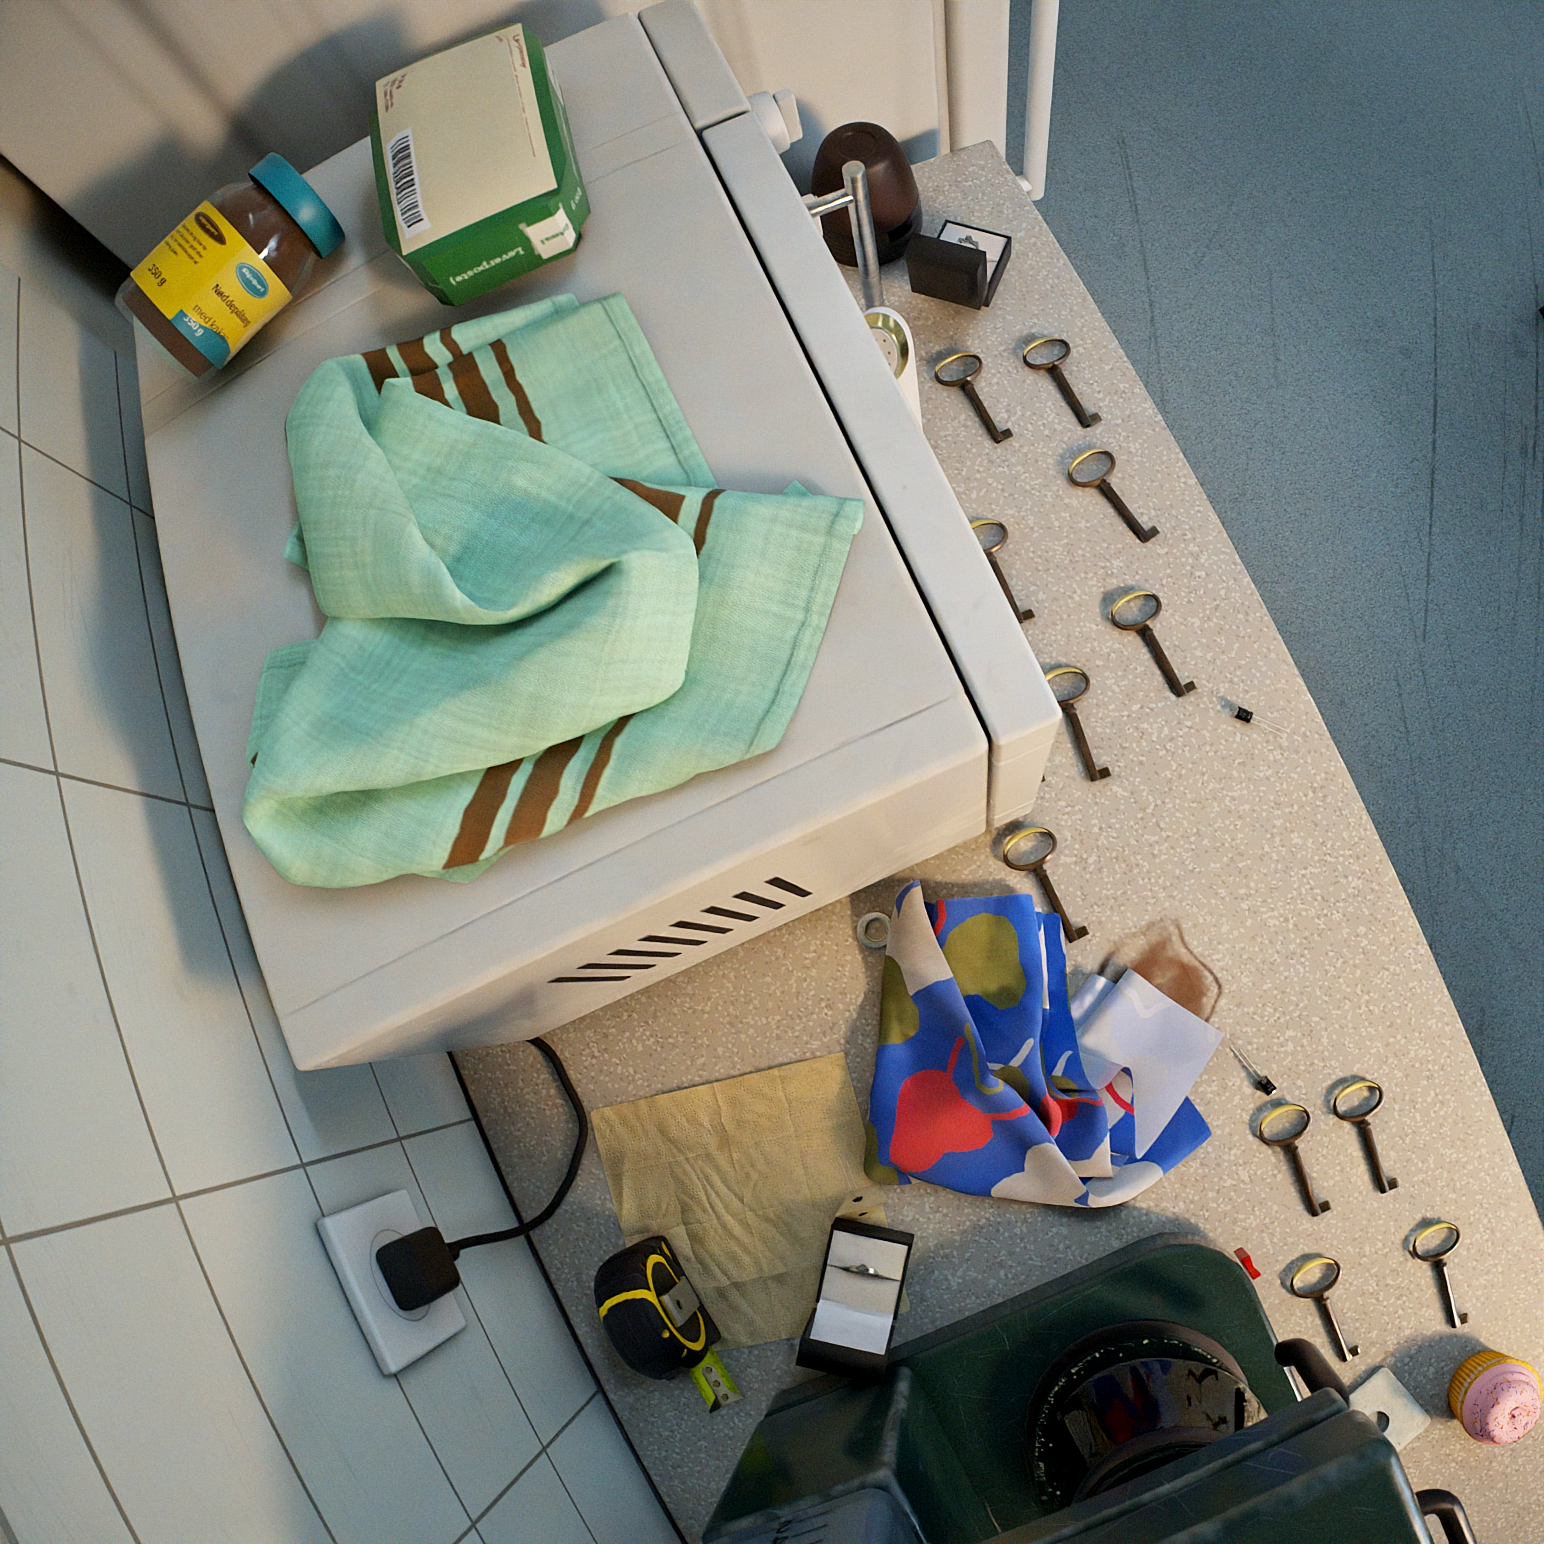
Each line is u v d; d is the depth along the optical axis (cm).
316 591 39.7
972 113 76.5
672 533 39.5
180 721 50.0
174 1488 28.6
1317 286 169.8
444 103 38.8
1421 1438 63.9
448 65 39.0
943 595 42.2
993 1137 63.9
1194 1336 60.2
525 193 38.7
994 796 54.5
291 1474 34.9
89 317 49.7
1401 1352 64.6
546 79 39.7
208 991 44.7
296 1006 40.3
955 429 71.1
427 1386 47.4
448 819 39.1
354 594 39.0
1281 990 67.2
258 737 40.5
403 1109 58.3
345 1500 37.1
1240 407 167.2
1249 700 69.1
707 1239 65.2
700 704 41.1
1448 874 159.1
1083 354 71.8
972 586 42.2
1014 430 71.1
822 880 55.5
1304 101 174.6
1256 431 166.7
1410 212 171.9
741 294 43.5
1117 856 68.1
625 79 45.1
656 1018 67.1
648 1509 61.7
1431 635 163.1
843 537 41.2
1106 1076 63.4
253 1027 47.2
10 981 31.7
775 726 40.8
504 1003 47.4
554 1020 61.4
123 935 39.8
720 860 40.9
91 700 42.5
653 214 44.0
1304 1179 65.3
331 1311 43.2
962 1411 60.0
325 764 37.0
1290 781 68.5
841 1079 66.6
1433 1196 65.7
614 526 39.7
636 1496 61.3
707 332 43.3
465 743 38.2
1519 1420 58.7
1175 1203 65.8
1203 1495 32.3
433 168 38.3
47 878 35.8
